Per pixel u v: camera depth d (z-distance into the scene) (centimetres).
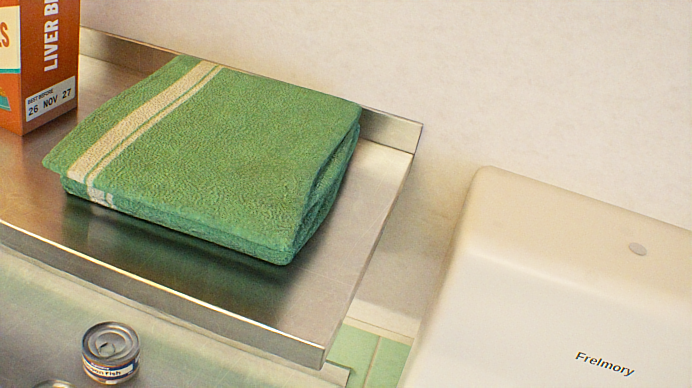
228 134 46.6
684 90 49.9
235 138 46.3
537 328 49.0
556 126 54.6
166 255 40.9
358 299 69.4
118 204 42.0
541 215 52.3
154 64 62.0
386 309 69.0
